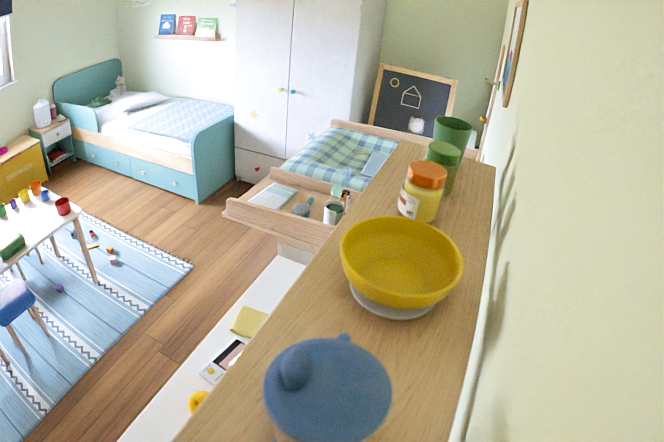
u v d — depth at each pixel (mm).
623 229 134
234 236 2610
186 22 3186
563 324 176
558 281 209
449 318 394
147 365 1707
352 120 2579
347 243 421
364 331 375
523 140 521
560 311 188
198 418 279
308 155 1481
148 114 3172
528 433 159
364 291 370
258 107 2740
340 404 210
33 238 1587
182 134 2792
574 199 219
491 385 278
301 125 2677
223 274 2303
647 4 116
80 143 3220
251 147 2946
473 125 2713
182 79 3568
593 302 146
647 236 109
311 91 2515
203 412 285
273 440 272
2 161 2444
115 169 3149
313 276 434
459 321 391
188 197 2899
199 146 2675
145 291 2105
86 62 3343
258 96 2693
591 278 157
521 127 573
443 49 2519
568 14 308
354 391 218
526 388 194
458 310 404
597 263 155
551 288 219
